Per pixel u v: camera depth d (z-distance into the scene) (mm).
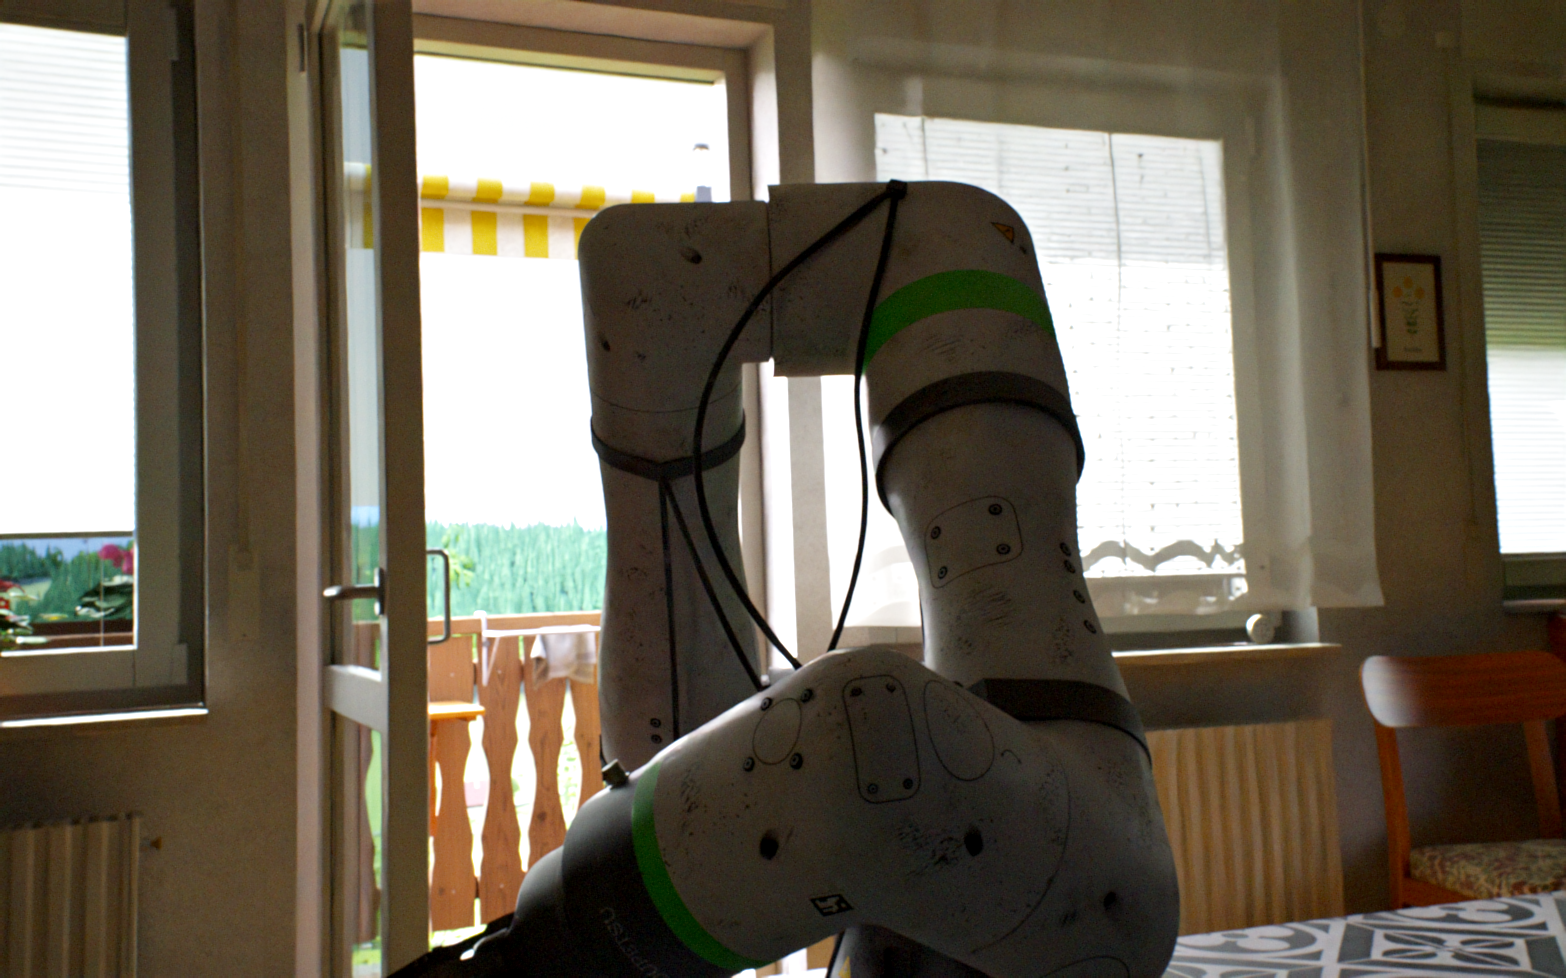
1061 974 687
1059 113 3516
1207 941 1467
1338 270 3652
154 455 2759
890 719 612
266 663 2709
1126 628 3474
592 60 3185
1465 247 3797
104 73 2794
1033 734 686
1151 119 3280
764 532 3224
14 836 2433
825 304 965
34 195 2739
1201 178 3274
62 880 2452
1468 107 3833
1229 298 3343
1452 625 3691
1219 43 3390
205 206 2732
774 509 3172
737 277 969
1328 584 3570
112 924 2478
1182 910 3197
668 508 1054
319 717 2788
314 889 2852
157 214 2793
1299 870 3311
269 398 2744
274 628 2718
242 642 2697
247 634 2694
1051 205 3504
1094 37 3441
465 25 3081
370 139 2157
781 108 3155
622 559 1094
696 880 652
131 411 2762
